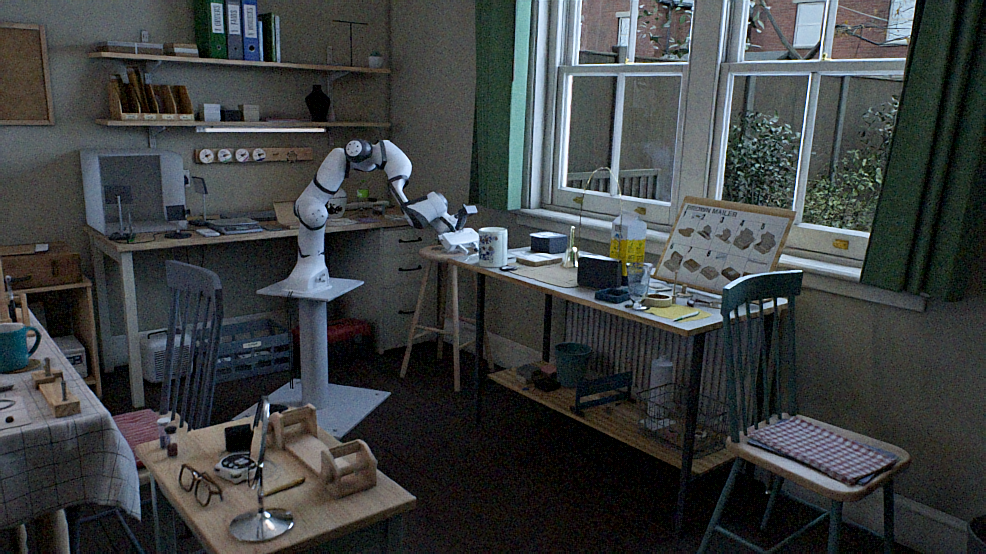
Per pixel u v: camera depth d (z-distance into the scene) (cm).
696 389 236.3
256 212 400.6
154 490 150.4
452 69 405.6
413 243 414.4
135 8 358.4
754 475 289.9
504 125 351.8
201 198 396.7
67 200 356.6
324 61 425.2
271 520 123.0
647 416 292.0
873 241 226.2
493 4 343.2
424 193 441.5
